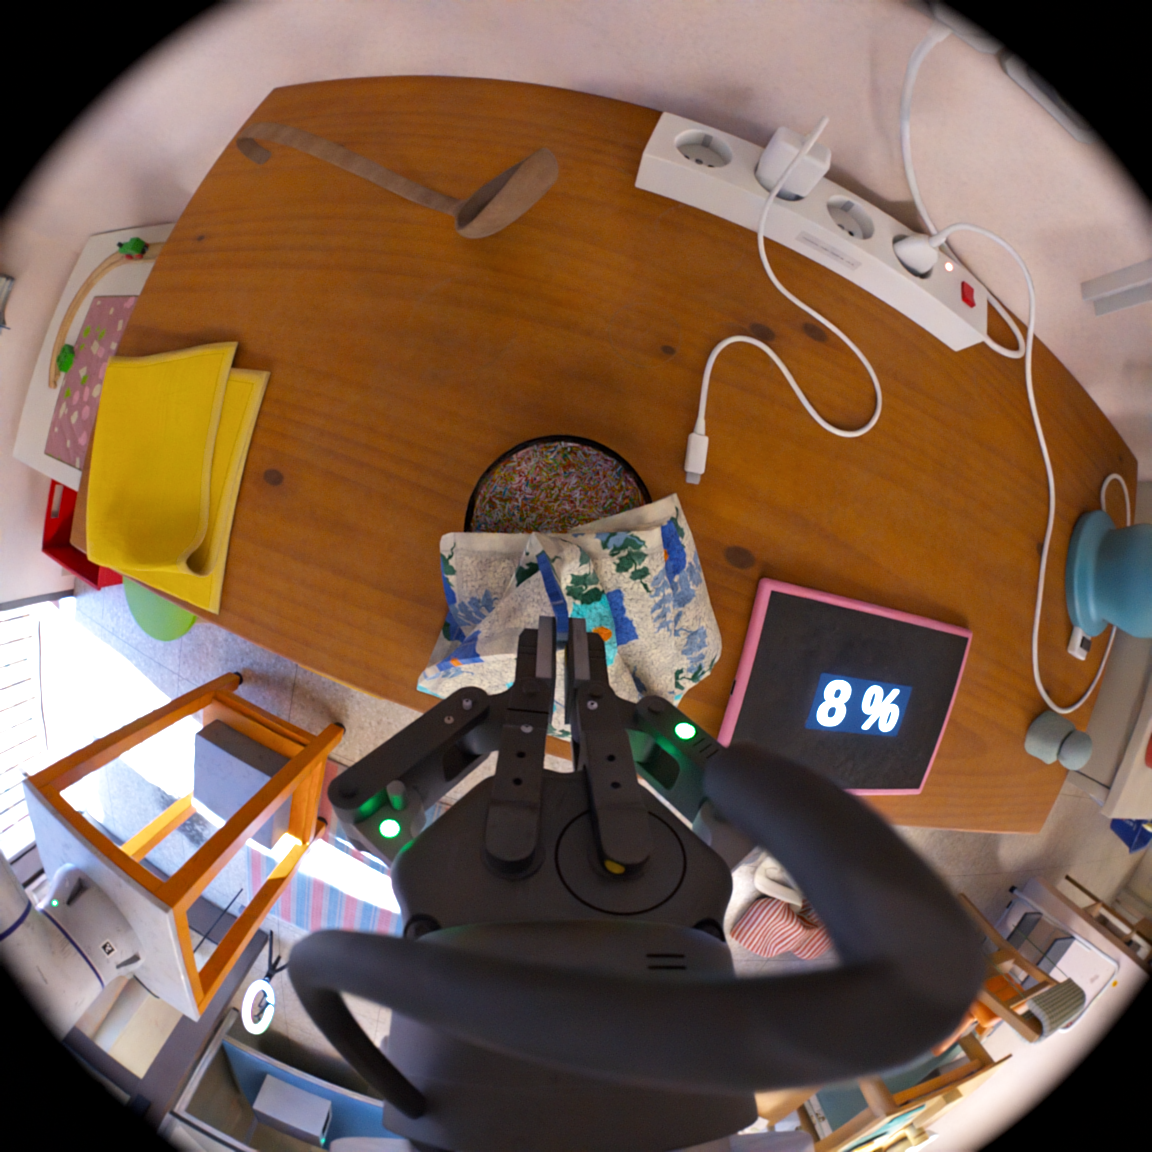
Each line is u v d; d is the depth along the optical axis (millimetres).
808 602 307
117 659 1080
